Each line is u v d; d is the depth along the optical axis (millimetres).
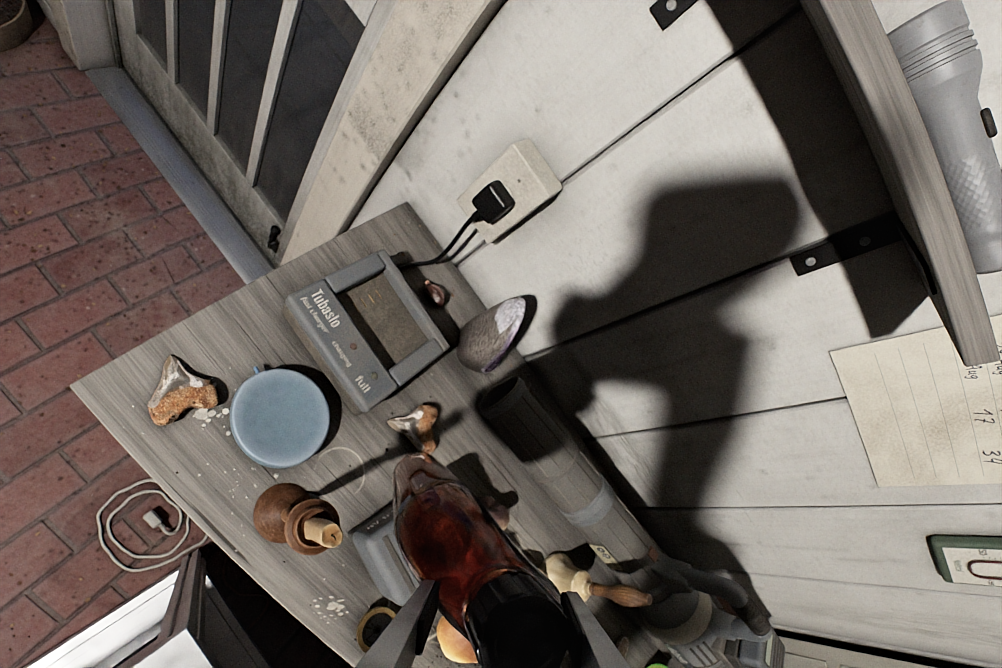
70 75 948
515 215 450
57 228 862
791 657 616
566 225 465
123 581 778
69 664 601
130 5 835
